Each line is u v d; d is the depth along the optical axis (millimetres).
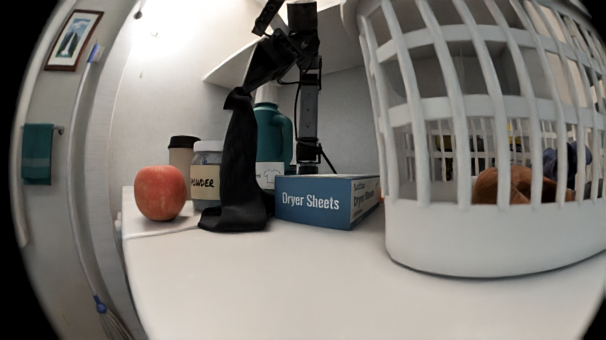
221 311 65
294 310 74
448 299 68
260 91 427
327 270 118
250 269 113
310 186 232
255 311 70
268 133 420
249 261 124
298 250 152
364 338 54
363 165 792
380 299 81
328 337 56
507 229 65
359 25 139
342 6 119
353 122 815
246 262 122
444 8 330
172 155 331
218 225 178
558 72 123
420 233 101
